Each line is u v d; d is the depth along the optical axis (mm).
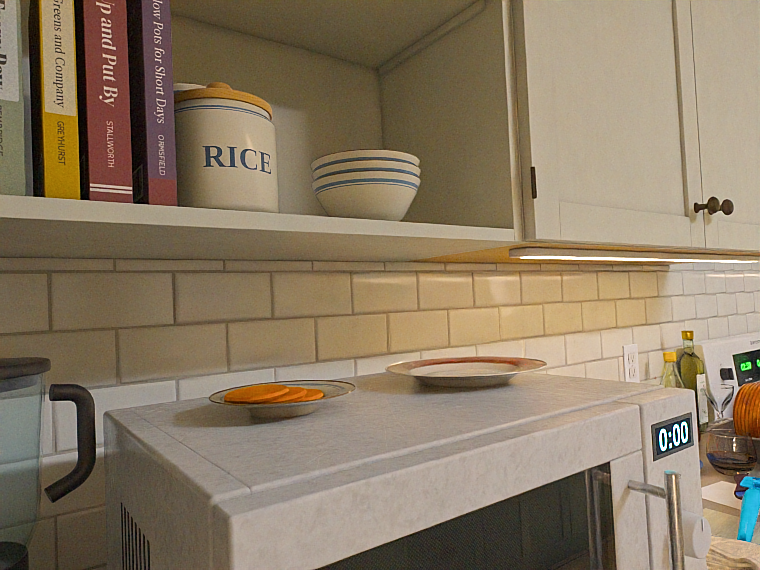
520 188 776
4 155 433
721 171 1142
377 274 995
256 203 558
